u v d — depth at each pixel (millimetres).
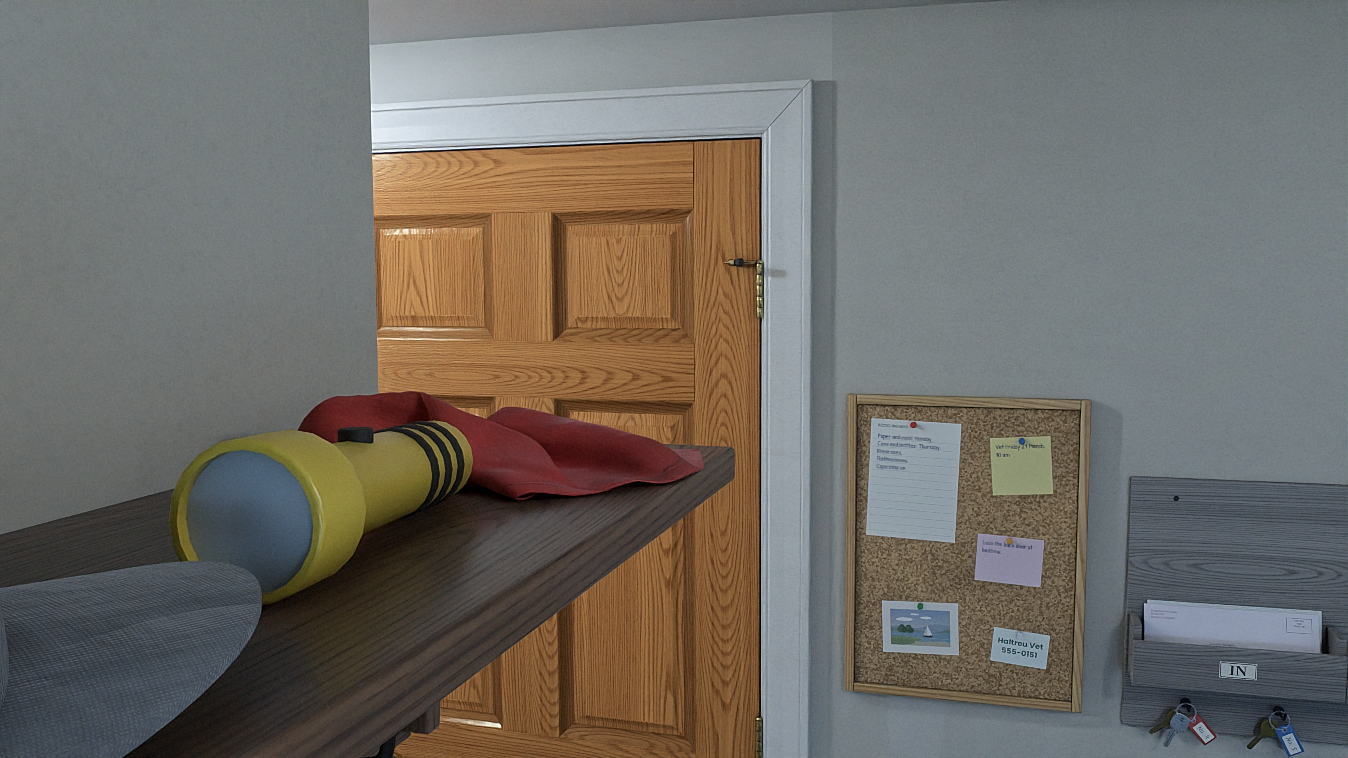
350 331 683
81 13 479
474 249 2012
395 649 307
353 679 284
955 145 1751
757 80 1831
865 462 1823
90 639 251
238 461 347
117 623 261
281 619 333
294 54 623
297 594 359
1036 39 1703
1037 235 1728
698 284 1889
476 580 375
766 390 1861
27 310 456
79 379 483
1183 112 1653
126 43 504
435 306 2042
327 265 658
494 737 2077
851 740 1883
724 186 1862
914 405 1789
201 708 265
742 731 1937
